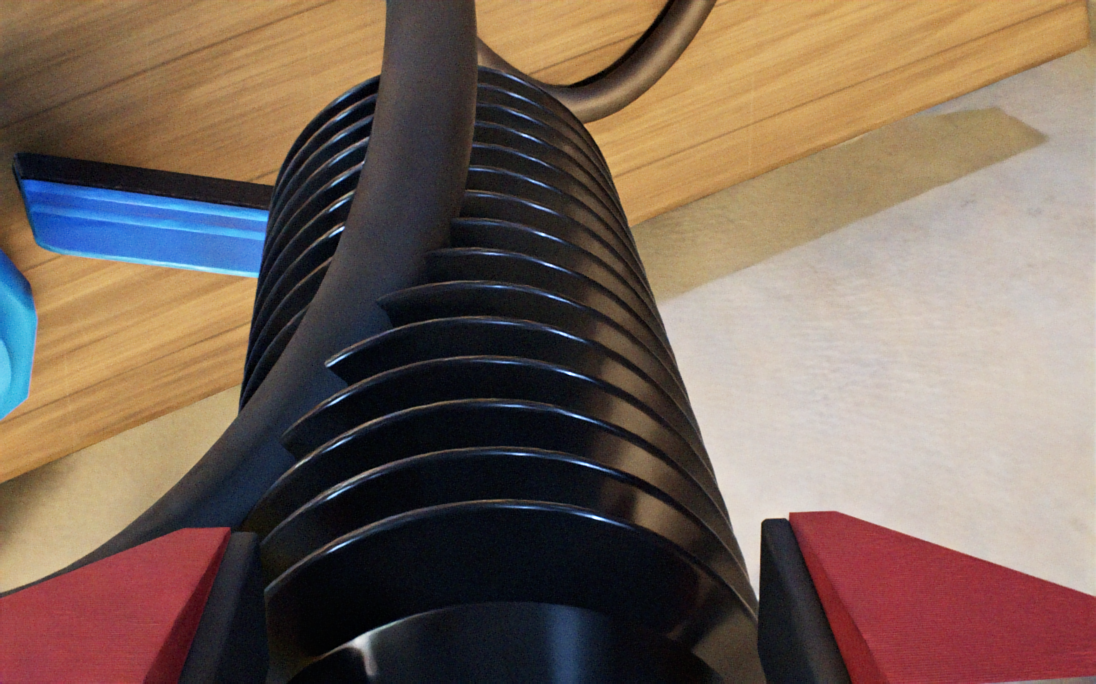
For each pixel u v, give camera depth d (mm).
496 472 134
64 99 473
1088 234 554
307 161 215
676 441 153
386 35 205
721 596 131
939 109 655
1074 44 588
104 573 111
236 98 491
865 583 105
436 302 162
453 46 196
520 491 134
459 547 127
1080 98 635
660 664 121
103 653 95
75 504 562
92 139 481
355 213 174
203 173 497
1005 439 476
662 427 152
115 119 481
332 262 169
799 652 105
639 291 190
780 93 554
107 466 578
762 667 122
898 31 560
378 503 134
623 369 158
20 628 100
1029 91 650
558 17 516
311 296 178
